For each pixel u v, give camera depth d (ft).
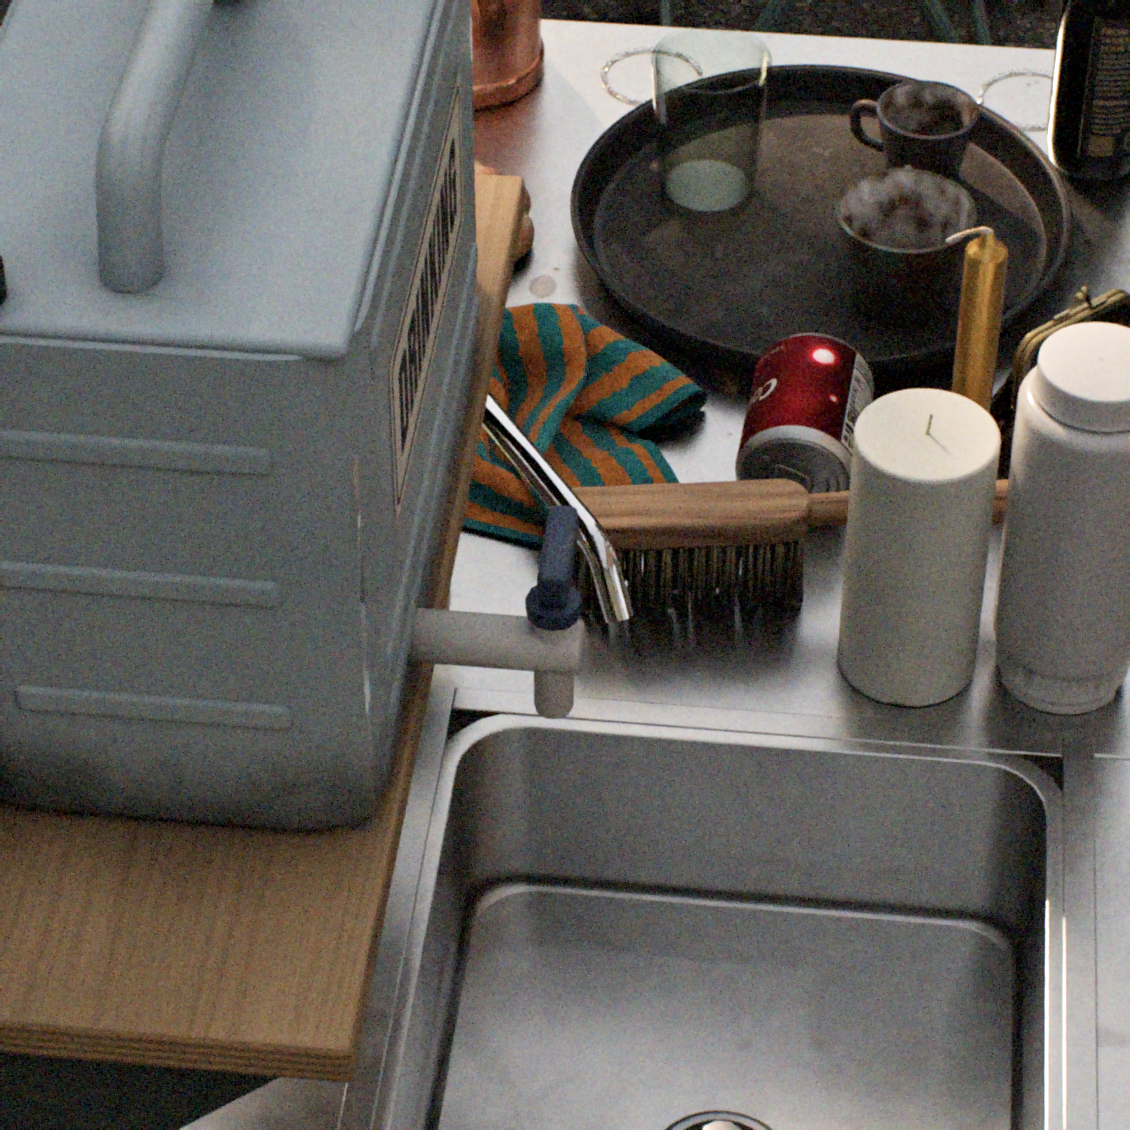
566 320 6.131
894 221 6.470
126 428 3.769
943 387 6.292
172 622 3.963
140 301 3.733
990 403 5.844
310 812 4.156
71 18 4.155
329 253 3.796
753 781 5.653
